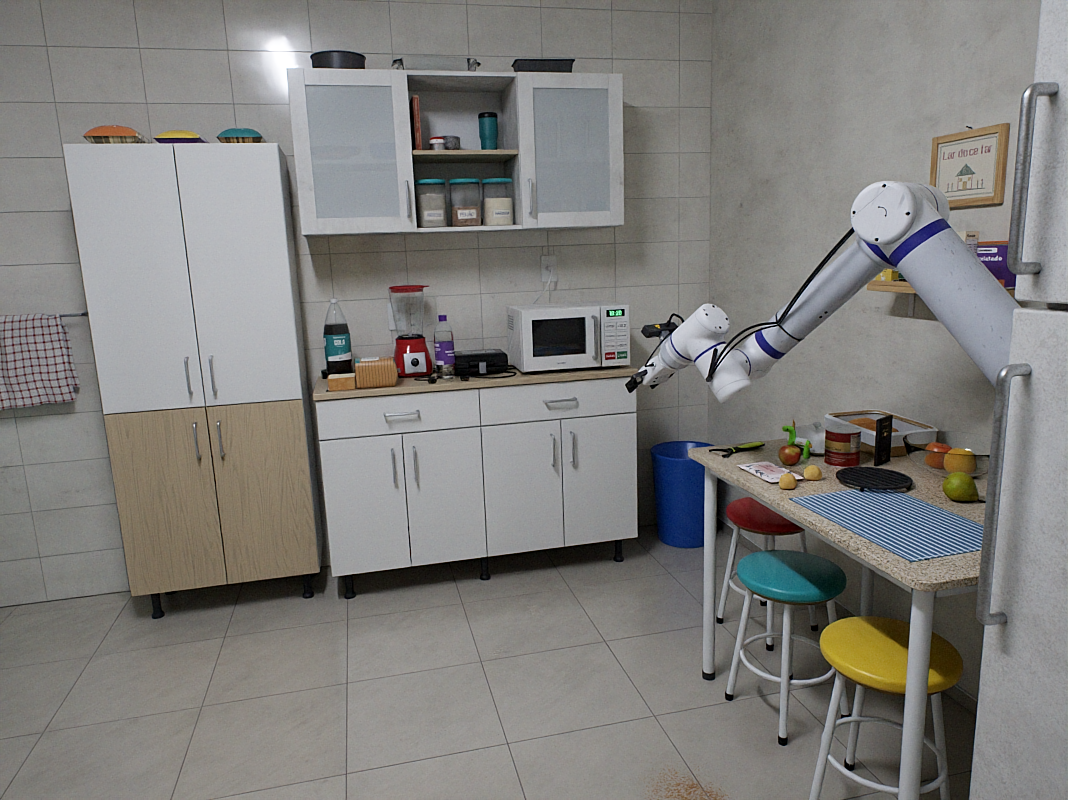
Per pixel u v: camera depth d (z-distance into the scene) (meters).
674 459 3.329
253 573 2.932
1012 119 1.891
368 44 3.027
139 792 1.975
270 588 3.174
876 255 1.745
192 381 2.749
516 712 2.258
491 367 3.039
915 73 2.195
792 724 2.154
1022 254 1.079
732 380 1.934
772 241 3.008
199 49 2.891
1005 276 1.864
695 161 3.441
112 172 2.565
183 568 2.865
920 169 2.206
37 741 2.206
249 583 3.232
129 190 2.587
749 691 2.320
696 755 2.038
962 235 1.946
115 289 2.634
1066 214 1.043
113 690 2.455
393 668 2.524
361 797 1.927
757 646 2.576
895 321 2.360
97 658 2.659
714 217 3.467
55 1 2.752
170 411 2.750
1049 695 1.133
